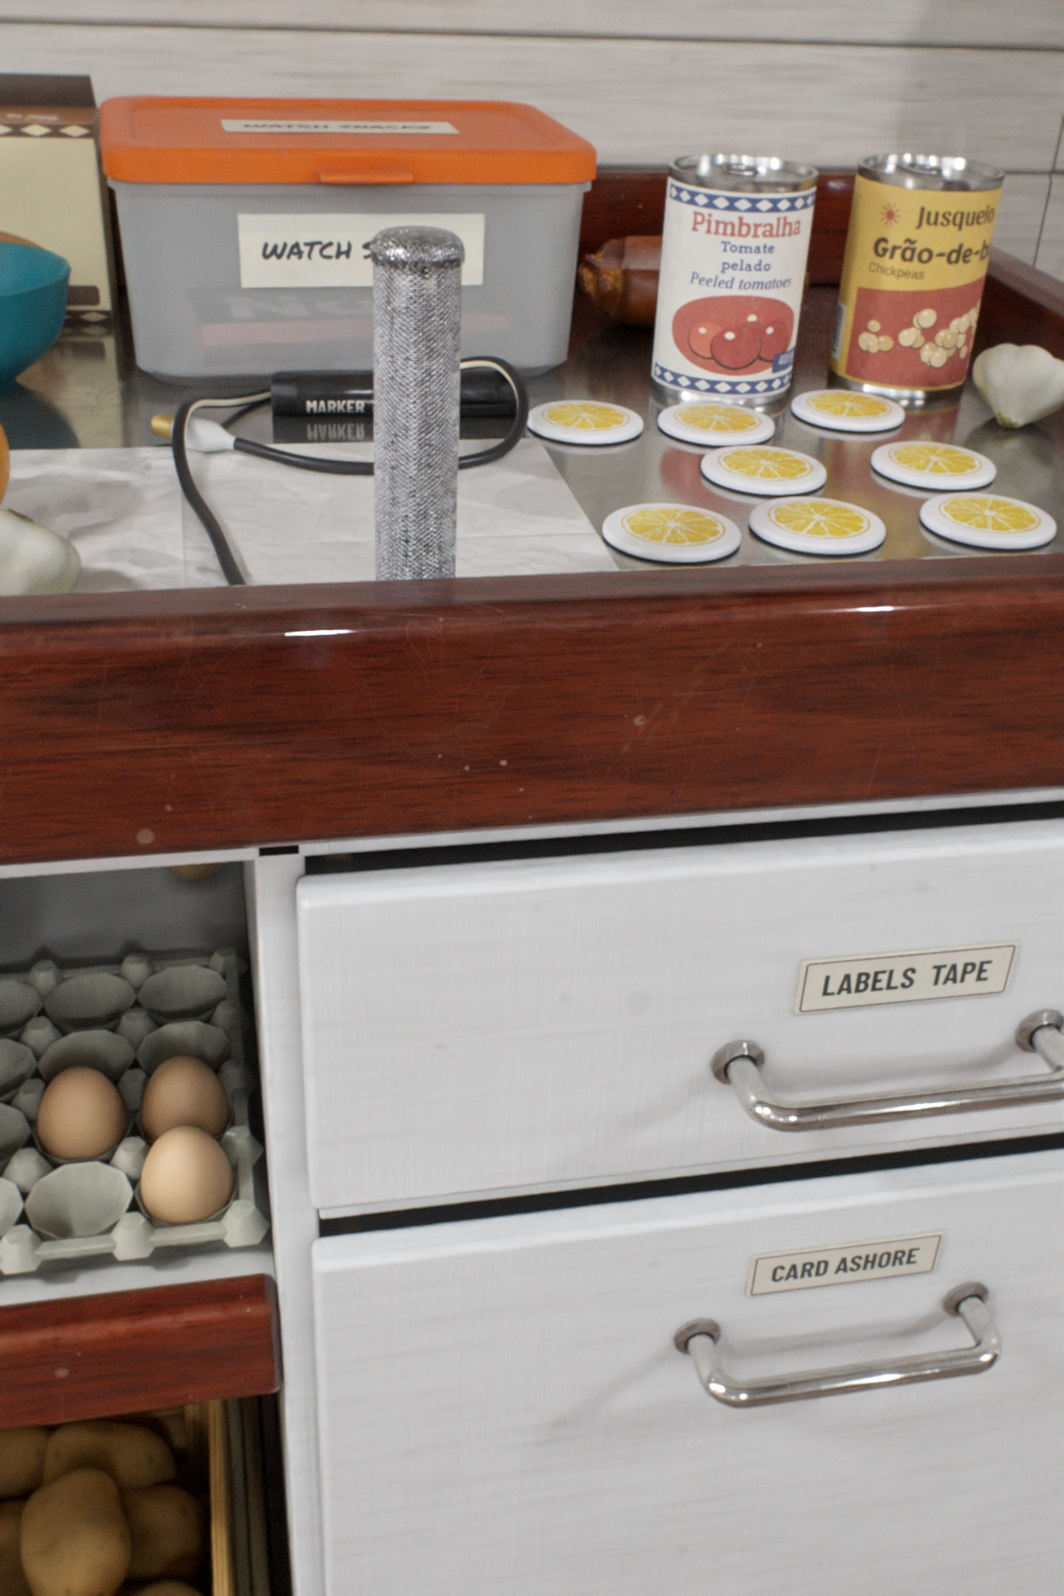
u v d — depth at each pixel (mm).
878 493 704
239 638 473
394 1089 589
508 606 490
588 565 619
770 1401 672
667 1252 668
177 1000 869
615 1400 714
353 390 754
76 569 554
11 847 494
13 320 729
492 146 783
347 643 480
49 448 707
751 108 981
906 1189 683
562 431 744
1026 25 988
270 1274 684
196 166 726
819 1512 795
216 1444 958
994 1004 629
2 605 472
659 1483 755
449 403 505
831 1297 706
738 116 982
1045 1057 627
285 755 496
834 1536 810
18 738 475
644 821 572
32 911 948
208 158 726
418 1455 707
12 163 834
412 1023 574
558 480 700
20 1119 762
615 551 633
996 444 771
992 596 520
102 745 482
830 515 662
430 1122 602
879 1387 682
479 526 649
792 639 511
